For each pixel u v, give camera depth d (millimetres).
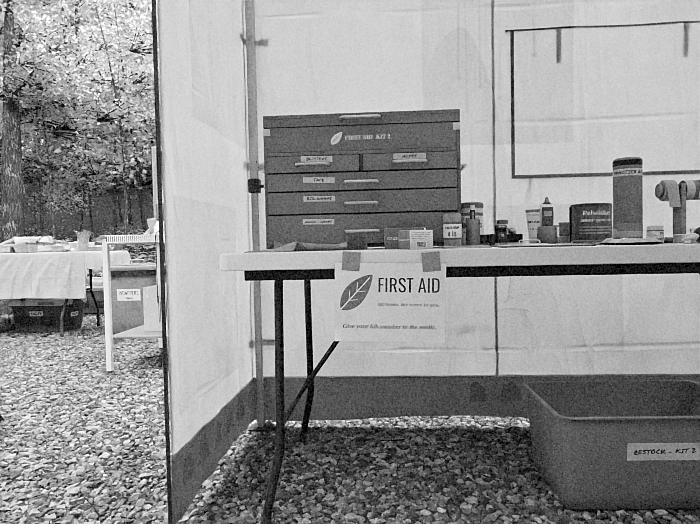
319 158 1729
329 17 2254
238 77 2150
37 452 2083
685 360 2207
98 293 6491
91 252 4795
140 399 2741
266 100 2278
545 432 1680
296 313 2302
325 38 2260
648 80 2199
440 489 1691
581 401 1878
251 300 2282
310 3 2258
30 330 5077
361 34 2244
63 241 5368
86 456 2030
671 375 2215
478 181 2250
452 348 2270
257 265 1410
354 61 2251
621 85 2207
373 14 2238
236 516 1555
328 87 2266
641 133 2214
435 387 2273
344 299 1395
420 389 2282
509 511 1555
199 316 1674
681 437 1507
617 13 2190
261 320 2285
